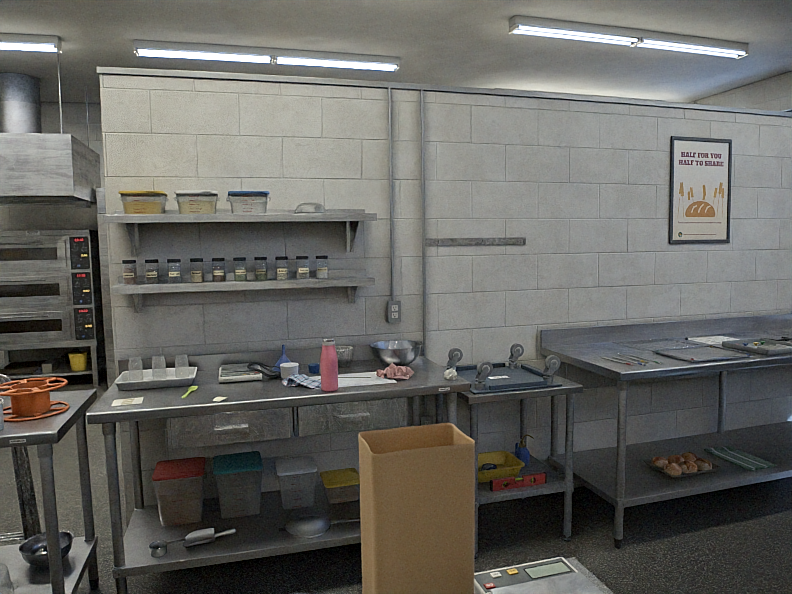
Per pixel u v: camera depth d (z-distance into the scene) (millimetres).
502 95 3108
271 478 2934
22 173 5028
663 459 3064
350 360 2811
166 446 2780
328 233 2911
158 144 2660
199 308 2771
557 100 3198
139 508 2678
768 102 6219
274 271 2853
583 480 2965
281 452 2937
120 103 2601
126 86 2602
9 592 2037
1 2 3978
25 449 2494
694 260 3543
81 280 6004
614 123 3309
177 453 2797
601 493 2818
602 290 3377
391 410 2401
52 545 1941
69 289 6008
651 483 2881
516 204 3180
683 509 3110
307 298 2909
